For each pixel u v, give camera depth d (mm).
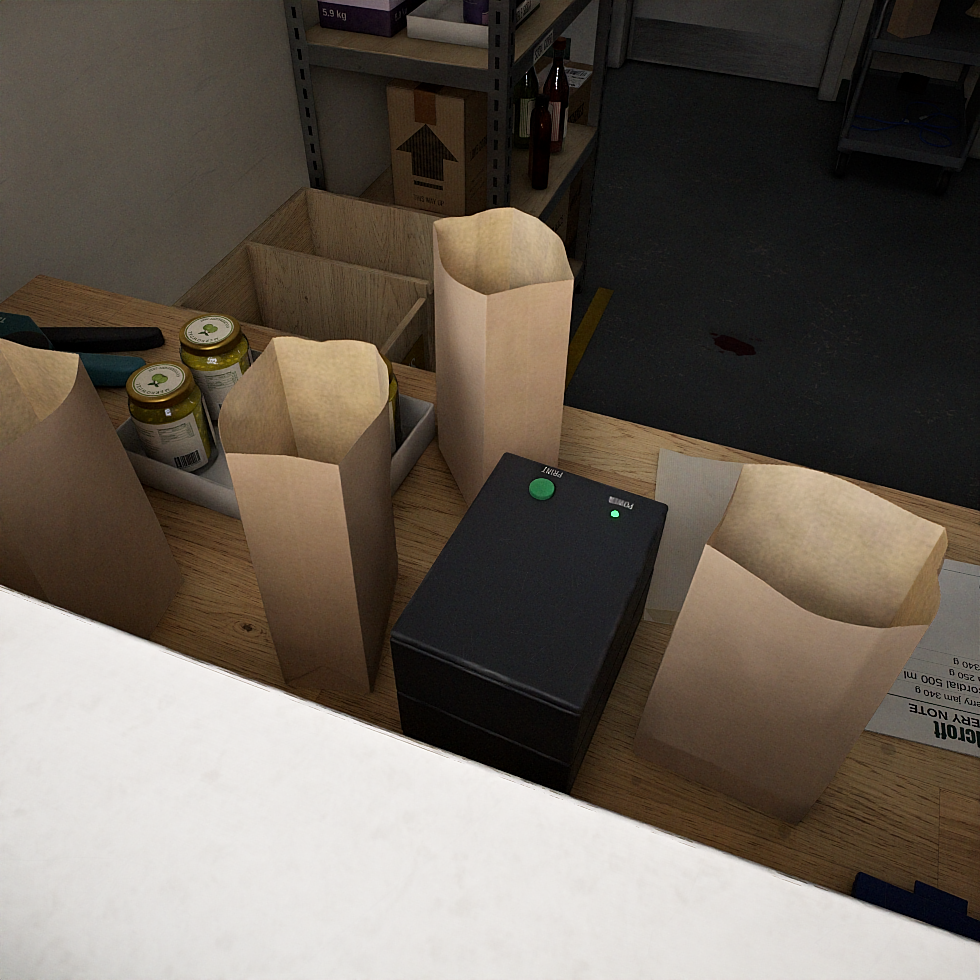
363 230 1824
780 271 2800
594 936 206
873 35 2856
